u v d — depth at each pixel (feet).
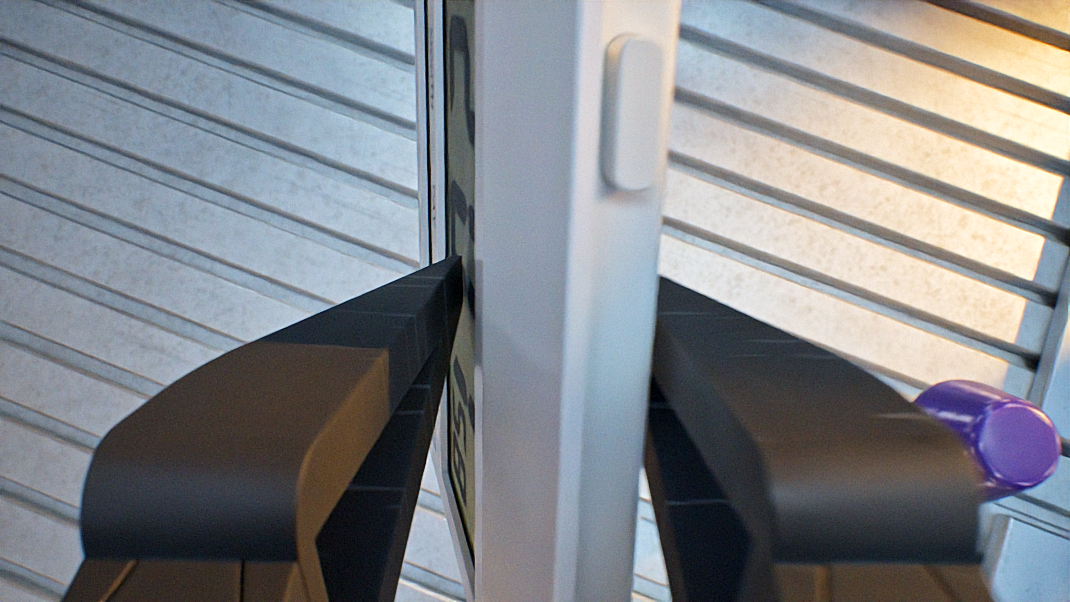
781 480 0.236
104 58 1.529
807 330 1.443
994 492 0.895
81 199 1.484
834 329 1.444
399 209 1.480
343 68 1.526
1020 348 1.440
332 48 1.533
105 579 0.232
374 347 0.321
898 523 0.236
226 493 0.233
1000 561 1.333
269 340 0.322
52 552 1.380
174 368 1.432
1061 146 1.500
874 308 1.490
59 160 1.496
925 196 1.484
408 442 0.386
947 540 0.237
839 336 1.442
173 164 1.495
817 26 1.543
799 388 0.284
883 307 1.490
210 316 1.448
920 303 1.451
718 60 1.529
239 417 0.257
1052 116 1.510
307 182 1.489
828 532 0.235
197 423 0.251
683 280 1.458
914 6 1.547
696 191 1.486
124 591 0.229
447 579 1.376
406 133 1.546
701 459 0.382
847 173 1.492
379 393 0.312
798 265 1.465
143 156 1.497
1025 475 0.868
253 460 0.238
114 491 0.234
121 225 1.516
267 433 0.247
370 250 1.508
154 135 1.504
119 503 0.233
